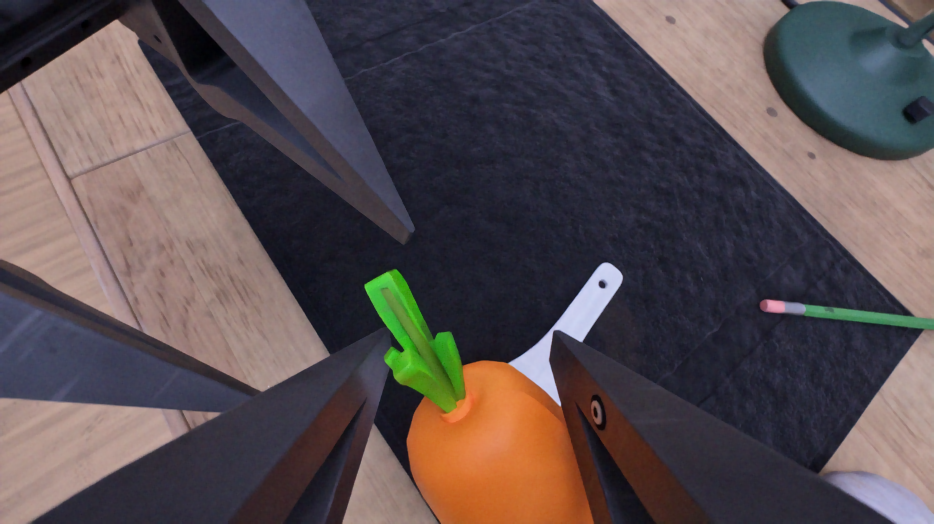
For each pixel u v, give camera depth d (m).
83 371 0.059
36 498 0.290
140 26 0.097
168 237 0.208
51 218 0.362
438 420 0.091
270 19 0.075
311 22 0.079
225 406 0.069
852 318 0.237
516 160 0.251
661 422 0.059
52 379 0.057
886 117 0.292
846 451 0.218
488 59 0.278
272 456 0.051
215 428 0.055
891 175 0.300
